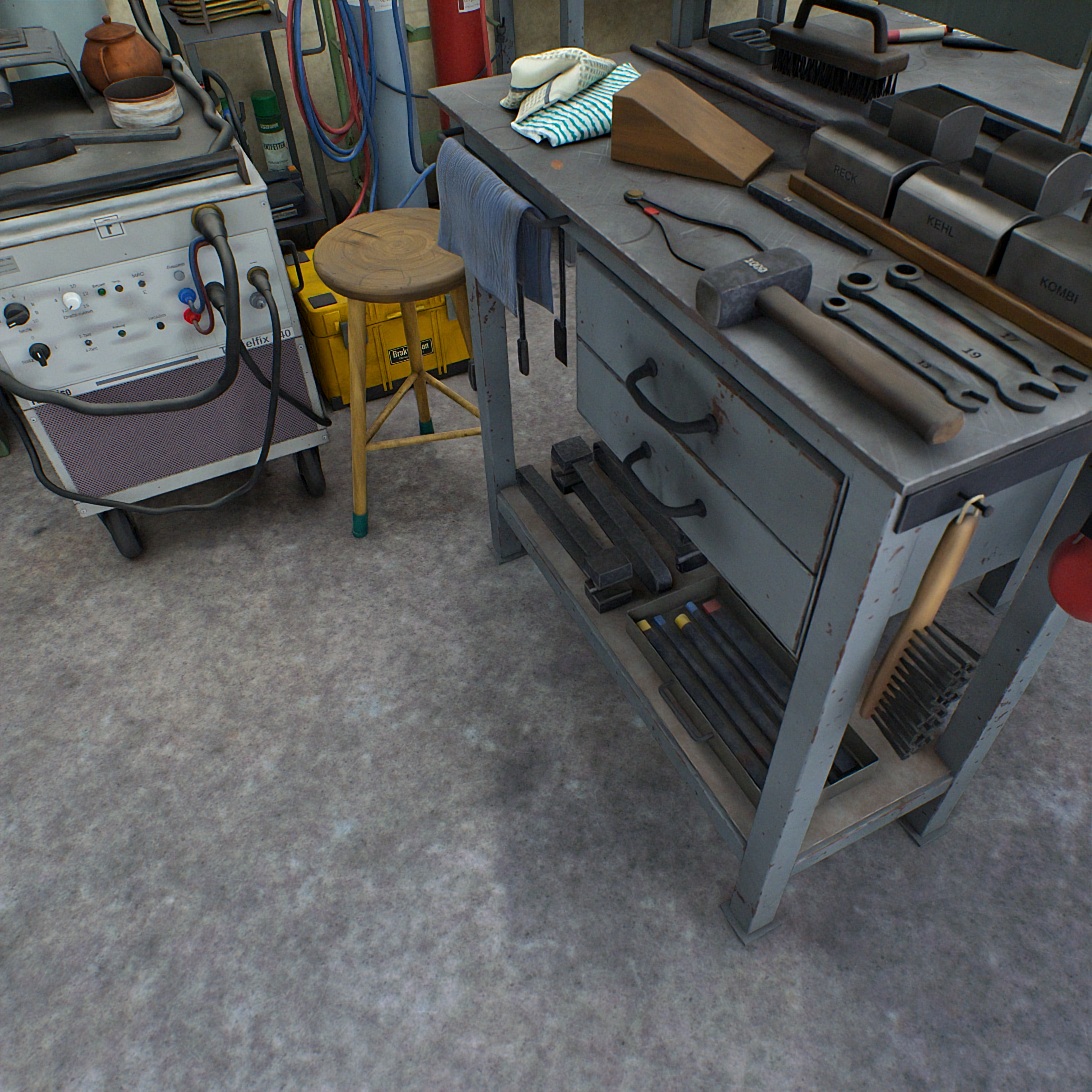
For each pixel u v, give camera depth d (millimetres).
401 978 1207
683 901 1272
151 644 1631
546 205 1020
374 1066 1133
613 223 890
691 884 1289
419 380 1886
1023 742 1440
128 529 1706
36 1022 1180
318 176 2189
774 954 1217
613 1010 1172
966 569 905
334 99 2487
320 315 1945
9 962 1236
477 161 1070
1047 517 1479
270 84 2391
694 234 869
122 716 1521
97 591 1729
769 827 1040
